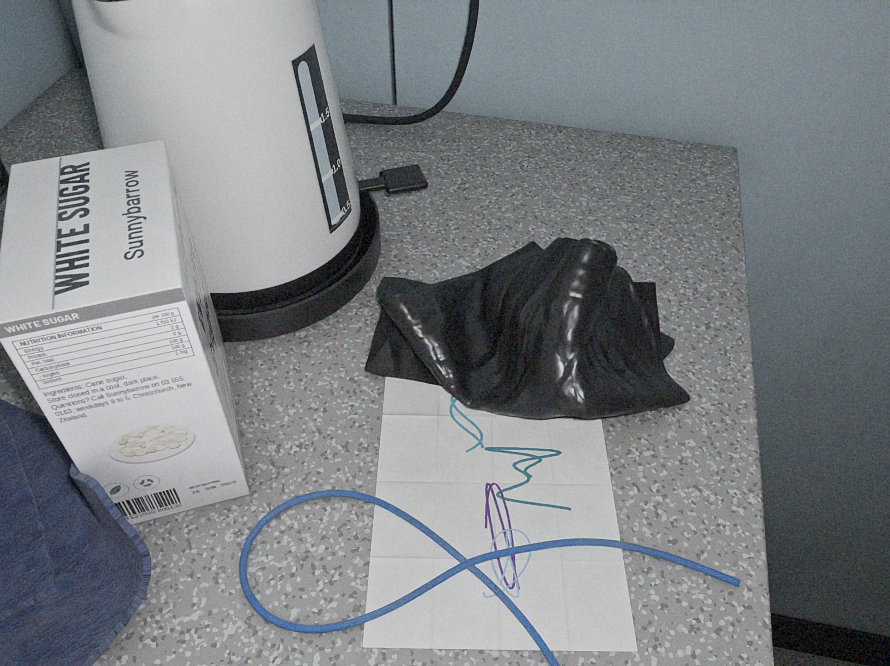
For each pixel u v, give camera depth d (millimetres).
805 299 746
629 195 587
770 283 742
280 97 402
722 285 517
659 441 428
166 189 337
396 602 358
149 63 367
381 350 465
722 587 368
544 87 649
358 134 644
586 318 401
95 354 304
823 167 644
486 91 664
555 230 557
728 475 412
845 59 577
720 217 568
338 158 460
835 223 679
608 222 563
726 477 411
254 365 465
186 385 332
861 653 1205
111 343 302
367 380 458
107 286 294
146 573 353
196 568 374
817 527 1006
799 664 1232
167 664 342
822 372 809
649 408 427
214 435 360
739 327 489
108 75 384
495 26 621
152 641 349
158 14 350
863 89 590
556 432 431
